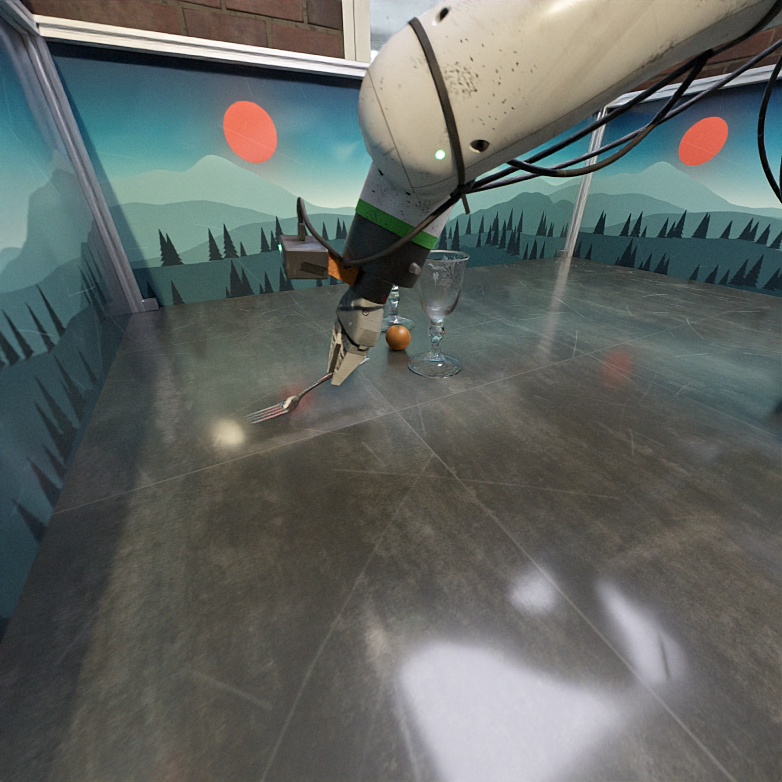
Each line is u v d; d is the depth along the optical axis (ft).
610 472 1.356
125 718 0.738
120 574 1.008
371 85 0.729
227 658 0.830
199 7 2.976
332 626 0.889
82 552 1.067
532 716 0.740
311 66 2.784
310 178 3.227
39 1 2.587
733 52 4.342
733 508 1.207
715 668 0.812
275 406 1.512
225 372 2.067
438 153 0.768
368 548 1.078
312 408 1.739
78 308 1.873
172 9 2.908
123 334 2.567
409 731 0.720
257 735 0.715
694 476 1.337
